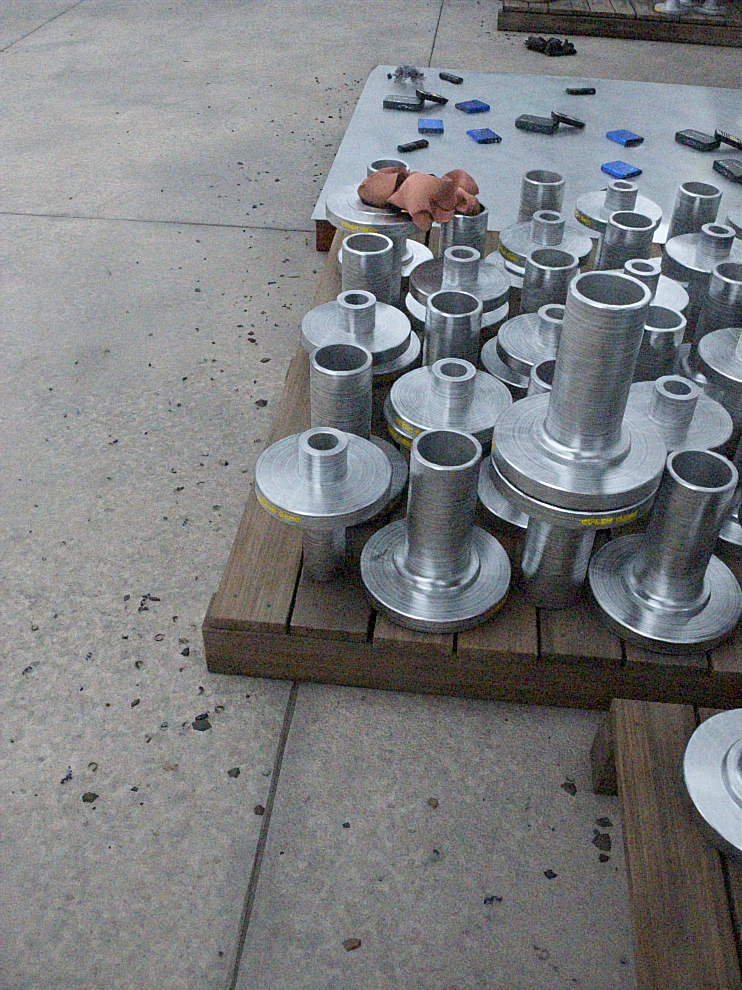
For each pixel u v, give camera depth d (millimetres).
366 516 1157
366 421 1352
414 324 1828
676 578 1193
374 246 1642
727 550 1343
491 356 1706
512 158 2581
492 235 2184
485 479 1426
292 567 1308
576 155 2617
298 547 1340
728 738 1075
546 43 3960
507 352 1436
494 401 1327
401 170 1783
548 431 1104
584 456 1079
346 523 1145
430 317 1434
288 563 1314
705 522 1130
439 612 1210
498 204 2322
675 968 896
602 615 1231
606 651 1203
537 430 1116
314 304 1900
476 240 1736
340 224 1700
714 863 983
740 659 1196
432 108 2911
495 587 1248
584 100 3028
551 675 1233
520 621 1240
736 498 1363
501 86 3121
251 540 1349
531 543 1212
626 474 1072
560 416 1072
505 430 1133
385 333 1468
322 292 1942
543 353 1433
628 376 1030
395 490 1400
